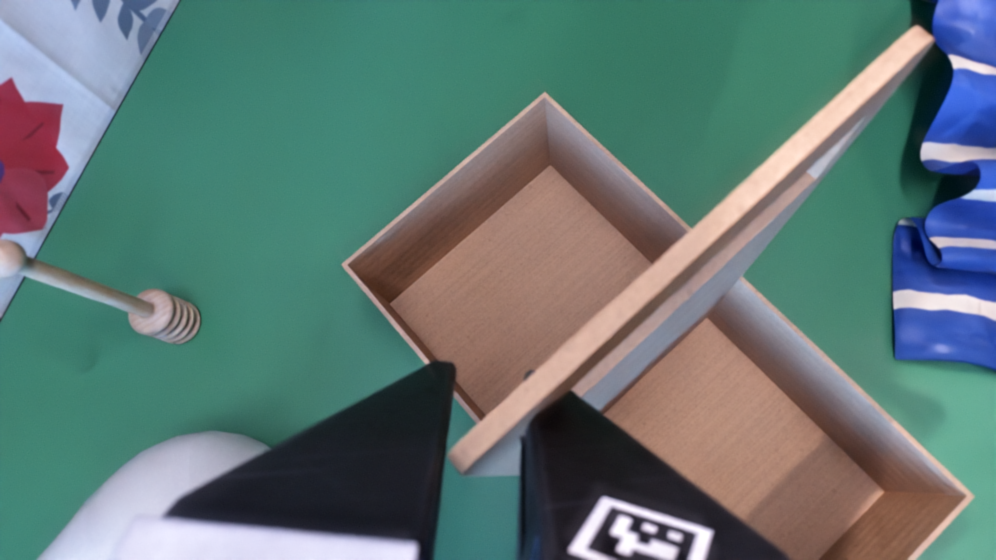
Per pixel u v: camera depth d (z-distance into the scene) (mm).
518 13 348
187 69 358
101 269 331
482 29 347
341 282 316
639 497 80
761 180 95
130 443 305
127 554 51
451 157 329
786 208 145
